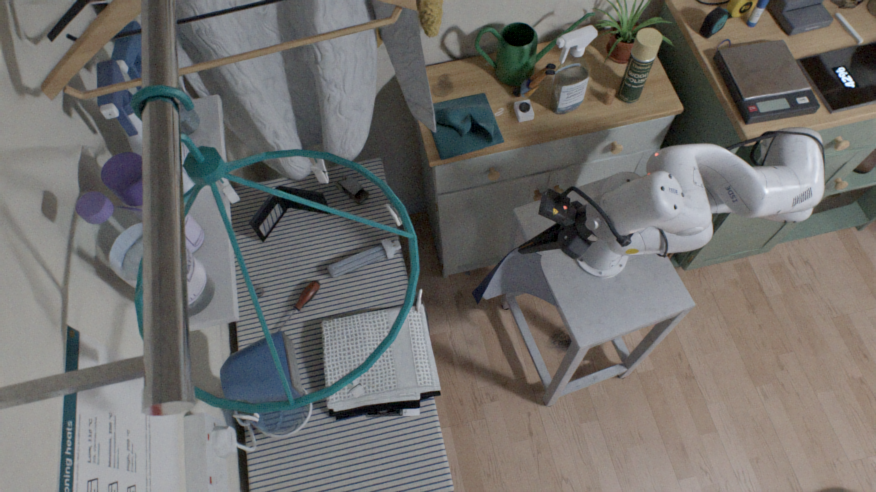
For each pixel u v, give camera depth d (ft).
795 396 6.615
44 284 2.262
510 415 6.656
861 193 7.080
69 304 2.397
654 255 4.934
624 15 5.179
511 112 5.207
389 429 3.898
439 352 7.000
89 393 2.385
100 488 2.318
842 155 5.248
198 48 3.560
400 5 2.380
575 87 4.879
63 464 2.128
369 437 3.881
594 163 5.616
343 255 4.457
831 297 7.089
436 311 7.221
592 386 6.756
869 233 7.425
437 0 4.604
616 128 5.203
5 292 2.036
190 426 3.204
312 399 2.010
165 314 1.135
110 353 2.610
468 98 5.276
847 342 6.849
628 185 3.010
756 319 7.011
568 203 3.245
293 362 3.234
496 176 5.282
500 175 5.461
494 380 6.832
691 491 6.244
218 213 3.285
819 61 4.857
